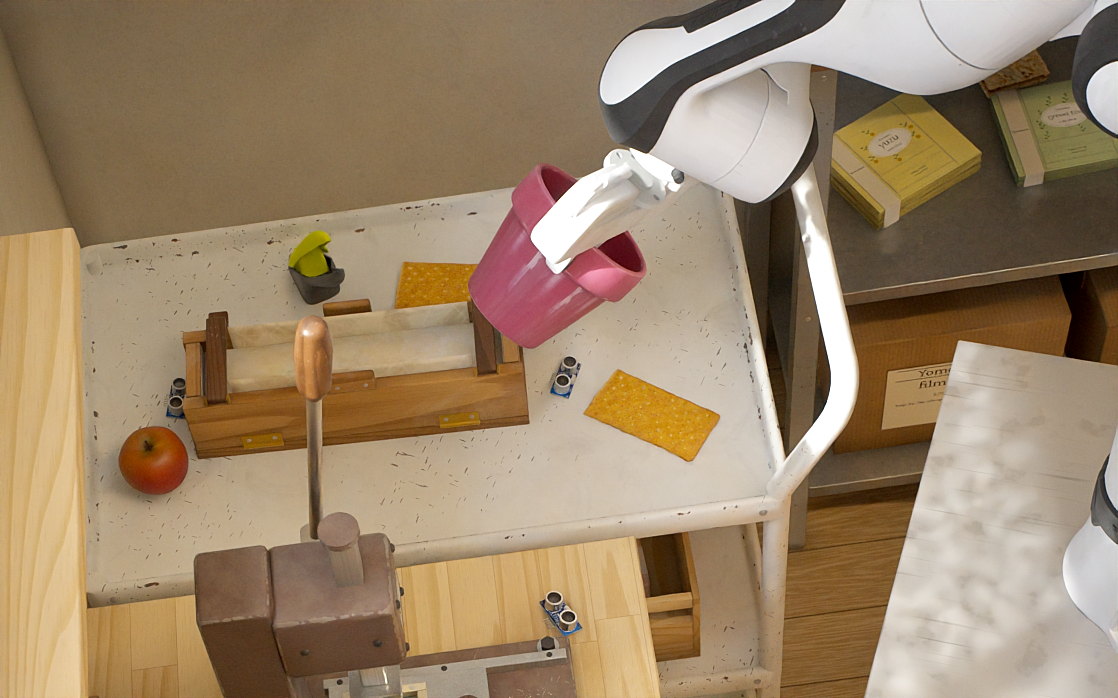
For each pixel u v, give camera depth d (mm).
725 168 1840
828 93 2411
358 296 2420
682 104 1788
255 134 2892
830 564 3116
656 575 2577
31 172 2770
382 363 2283
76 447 1617
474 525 2257
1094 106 1547
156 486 2270
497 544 2225
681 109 1792
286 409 2269
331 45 2781
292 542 2268
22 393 1646
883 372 2893
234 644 1801
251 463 2323
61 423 1629
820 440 2136
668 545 2596
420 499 2279
